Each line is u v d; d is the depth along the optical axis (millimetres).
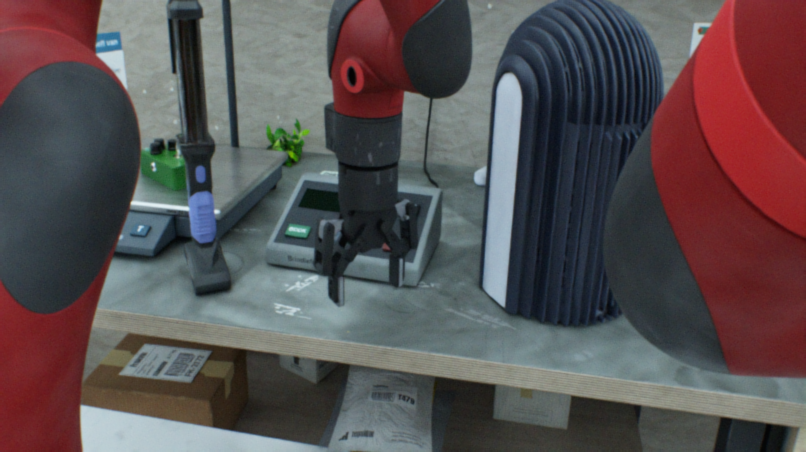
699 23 1297
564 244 837
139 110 1580
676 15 1301
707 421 1576
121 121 444
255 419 1327
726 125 239
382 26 678
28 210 392
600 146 793
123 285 943
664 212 291
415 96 1448
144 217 1041
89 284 430
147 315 879
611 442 1300
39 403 425
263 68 1490
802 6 197
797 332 301
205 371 1247
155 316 877
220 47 1492
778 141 220
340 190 813
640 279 330
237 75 1506
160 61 1529
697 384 776
